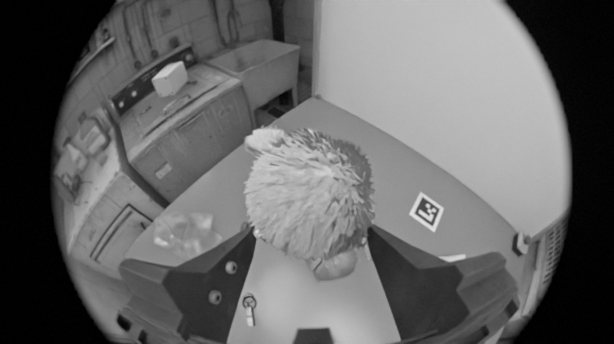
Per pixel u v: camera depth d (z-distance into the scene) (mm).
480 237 475
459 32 303
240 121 1062
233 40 1289
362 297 408
